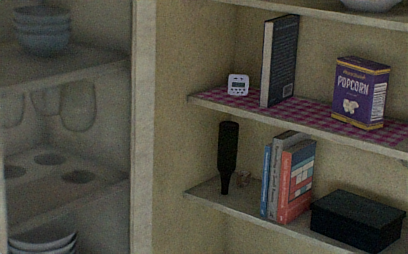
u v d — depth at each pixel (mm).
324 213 1897
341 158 2073
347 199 1959
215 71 2154
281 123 1879
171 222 2146
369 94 1781
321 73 2049
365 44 1946
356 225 1838
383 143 1735
